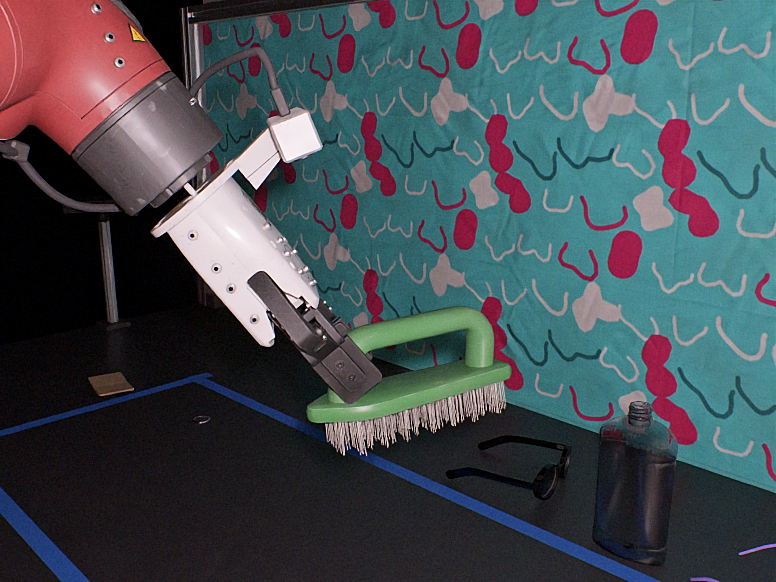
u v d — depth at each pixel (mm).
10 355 1626
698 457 1121
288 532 964
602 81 1127
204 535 957
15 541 941
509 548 927
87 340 1725
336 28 1517
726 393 1074
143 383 1466
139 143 451
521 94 1233
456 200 1372
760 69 965
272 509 1018
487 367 586
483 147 1307
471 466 1134
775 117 963
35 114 444
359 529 970
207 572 882
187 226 463
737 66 985
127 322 1823
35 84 411
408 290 1501
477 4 1263
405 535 957
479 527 973
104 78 438
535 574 875
